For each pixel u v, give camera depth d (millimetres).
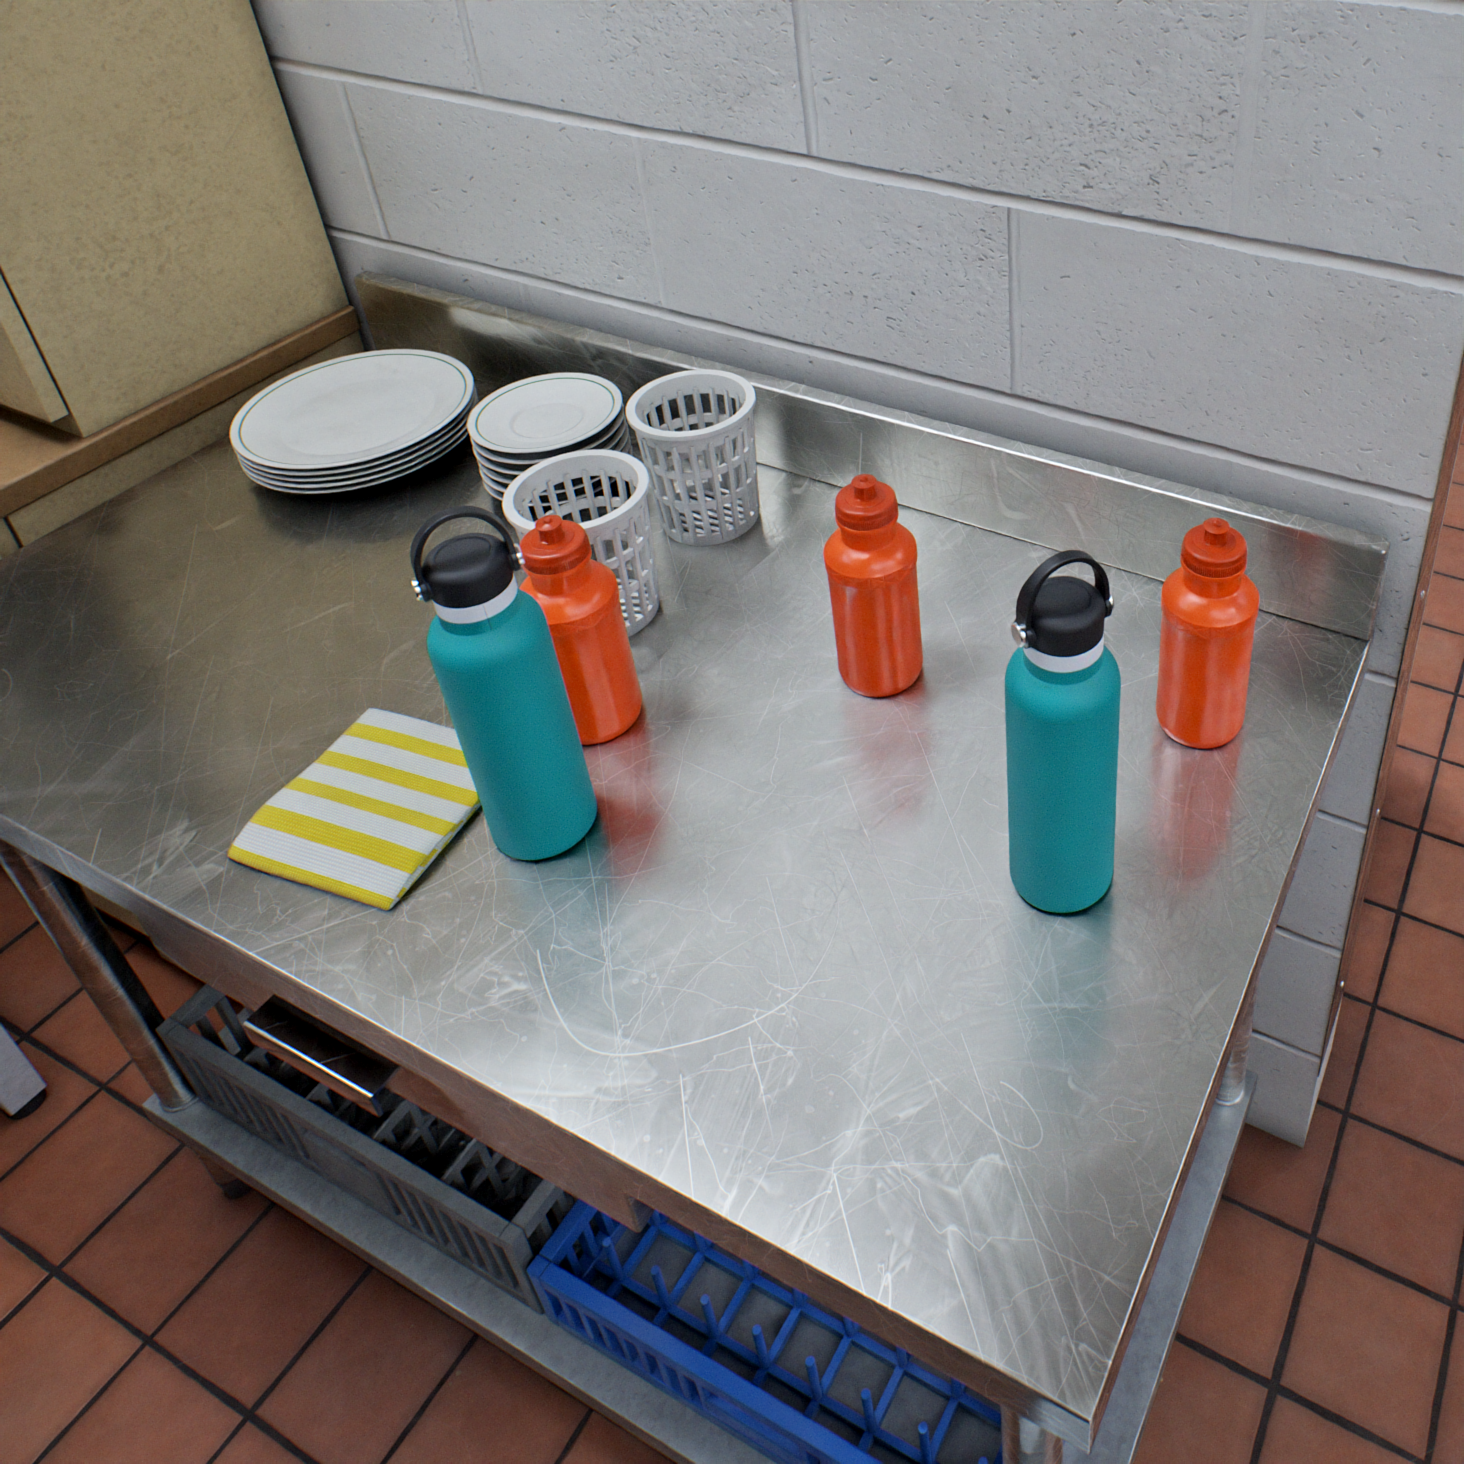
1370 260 961
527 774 859
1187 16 929
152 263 1312
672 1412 1177
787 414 1264
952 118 1057
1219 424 1093
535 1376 1370
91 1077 1648
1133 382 1110
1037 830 824
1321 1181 1538
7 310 1201
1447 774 2070
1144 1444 1319
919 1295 674
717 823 934
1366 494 1064
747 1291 1252
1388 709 1169
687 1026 800
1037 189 1056
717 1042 791
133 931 1828
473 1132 919
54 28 1183
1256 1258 1467
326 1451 1315
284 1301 1431
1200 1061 781
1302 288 996
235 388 1415
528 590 938
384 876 882
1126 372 1108
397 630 1108
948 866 901
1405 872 1911
